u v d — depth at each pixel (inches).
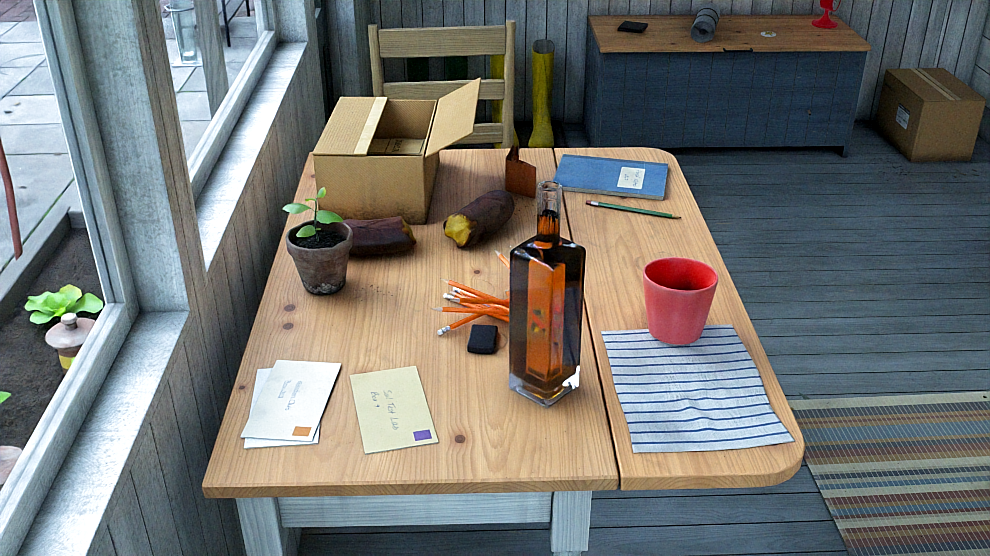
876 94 159.23
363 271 61.88
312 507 48.81
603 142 146.14
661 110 143.73
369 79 147.20
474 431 48.49
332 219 56.83
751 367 52.94
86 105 43.79
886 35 154.10
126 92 44.51
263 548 49.41
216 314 56.19
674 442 47.67
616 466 46.38
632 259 63.13
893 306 112.49
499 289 59.98
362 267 62.31
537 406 50.17
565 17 151.16
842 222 130.40
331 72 132.35
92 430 42.49
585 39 153.09
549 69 148.56
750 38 140.84
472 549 80.79
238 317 61.55
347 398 50.77
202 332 53.38
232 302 60.09
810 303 113.11
